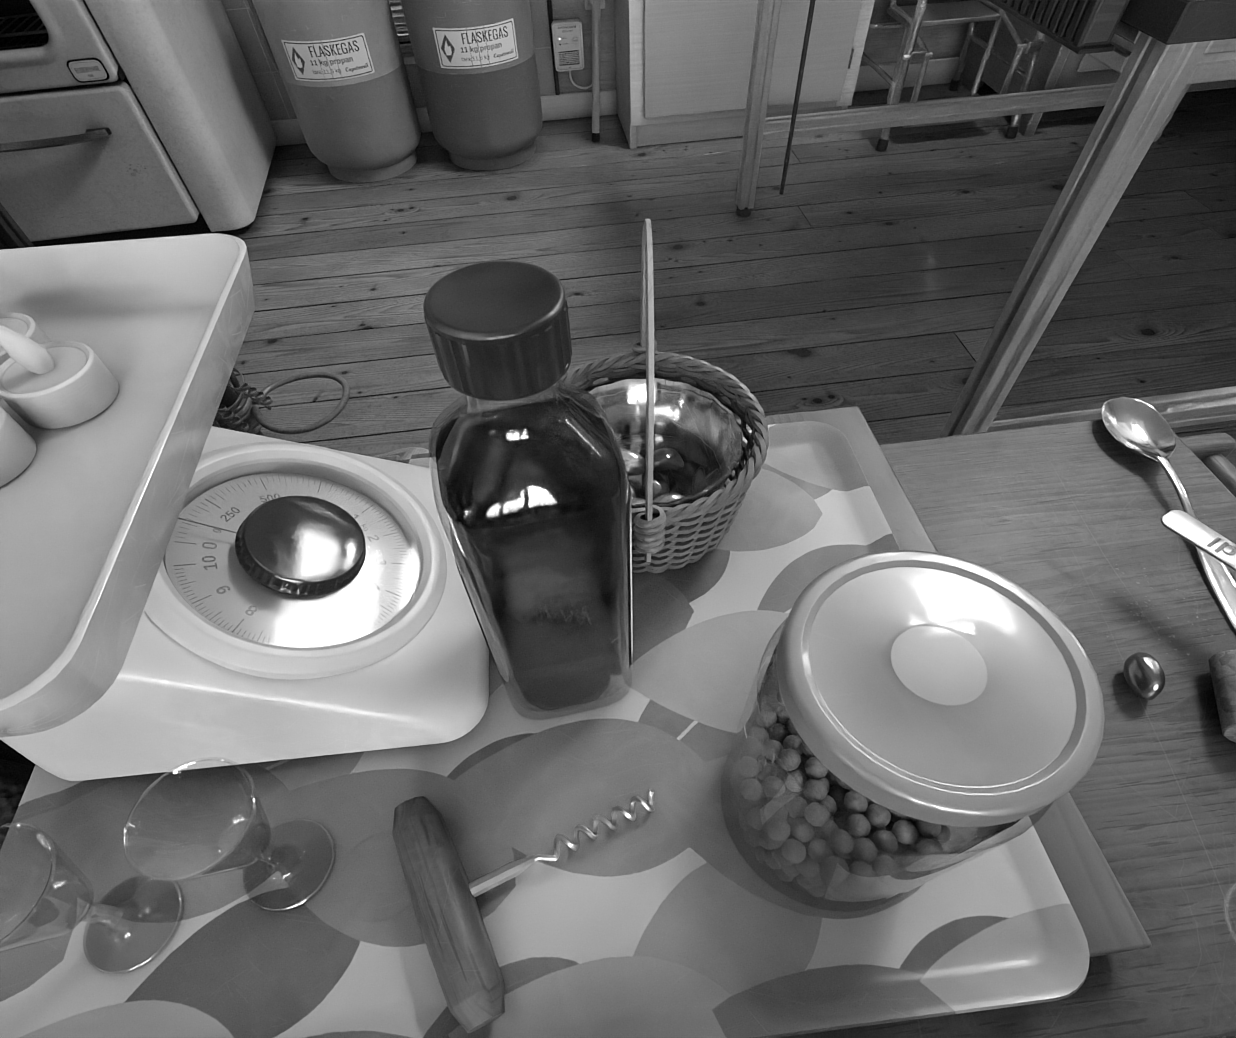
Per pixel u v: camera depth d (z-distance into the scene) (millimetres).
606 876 293
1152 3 529
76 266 324
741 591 381
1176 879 309
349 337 1440
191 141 1535
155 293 334
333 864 300
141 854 305
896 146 1889
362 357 1396
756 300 1463
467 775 322
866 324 1395
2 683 210
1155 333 1339
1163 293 1419
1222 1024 276
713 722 334
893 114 1532
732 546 401
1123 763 342
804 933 278
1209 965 289
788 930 279
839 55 1792
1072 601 401
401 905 289
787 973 269
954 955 271
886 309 1424
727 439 373
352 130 1747
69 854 306
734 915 283
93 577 234
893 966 270
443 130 1816
